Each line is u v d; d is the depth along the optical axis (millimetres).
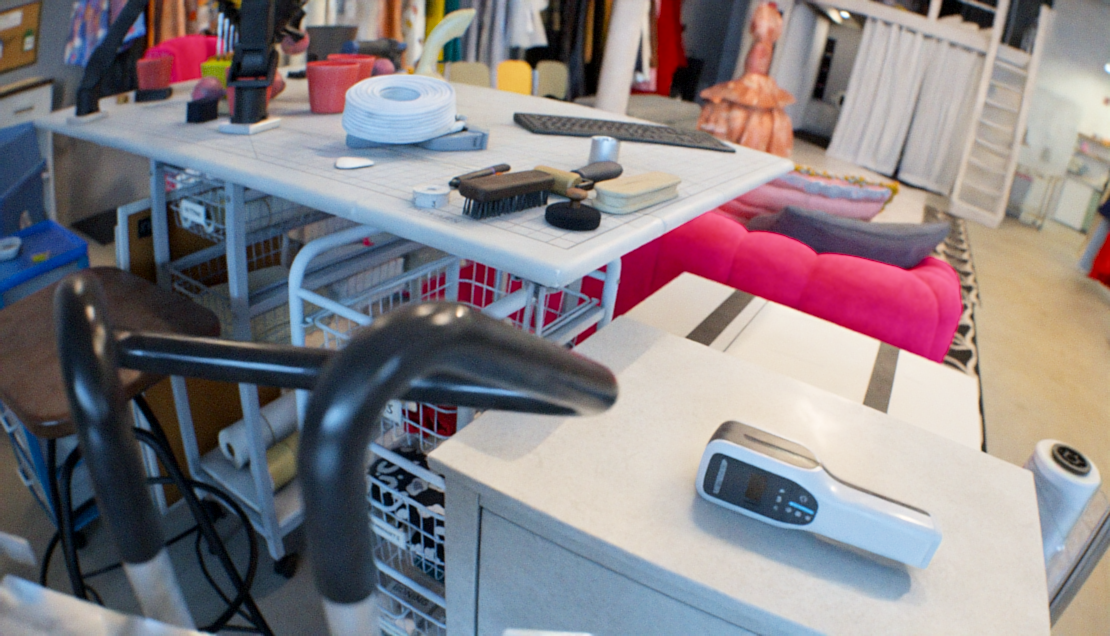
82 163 2643
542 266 614
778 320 1411
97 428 207
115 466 218
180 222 1099
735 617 532
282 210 1049
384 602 1159
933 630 505
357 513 246
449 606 686
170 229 1082
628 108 5213
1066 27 8920
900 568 567
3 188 1182
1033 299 4742
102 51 919
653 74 7841
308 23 3424
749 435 589
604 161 915
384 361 232
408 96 924
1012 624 521
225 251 1212
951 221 6724
